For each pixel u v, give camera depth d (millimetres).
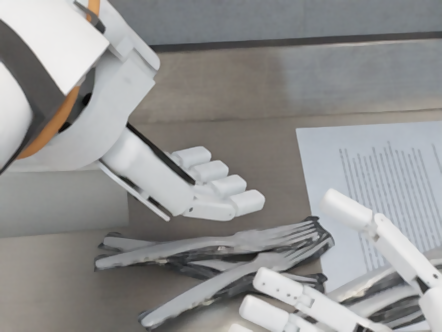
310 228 920
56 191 901
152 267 907
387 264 909
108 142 658
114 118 654
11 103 478
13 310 874
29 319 867
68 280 896
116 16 600
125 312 873
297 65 1001
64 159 655
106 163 680
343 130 1027
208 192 791
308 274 902
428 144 1014
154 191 709
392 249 662
